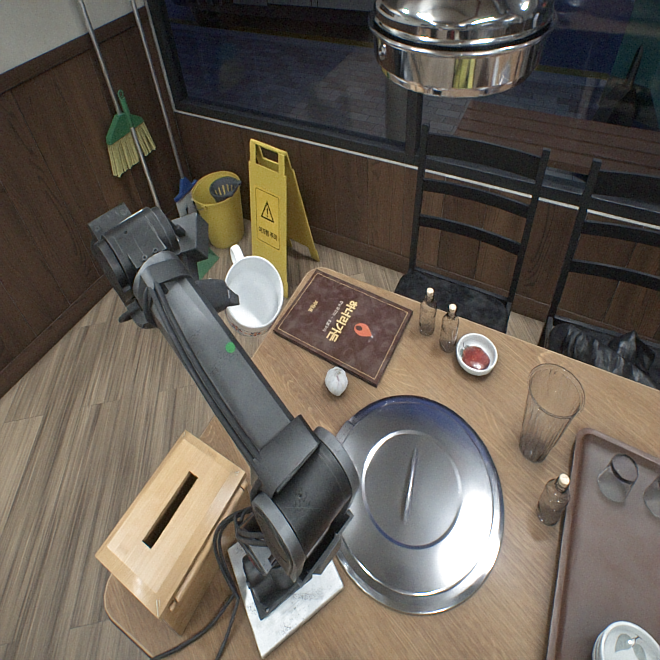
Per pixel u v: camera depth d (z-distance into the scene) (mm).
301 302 1088
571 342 1253
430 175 1884
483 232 1457
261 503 344
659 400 859
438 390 912
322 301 1085
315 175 2208
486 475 778
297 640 653
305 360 986
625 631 594
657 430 820
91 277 2231
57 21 1810
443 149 1398
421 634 647
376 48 338
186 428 1779
